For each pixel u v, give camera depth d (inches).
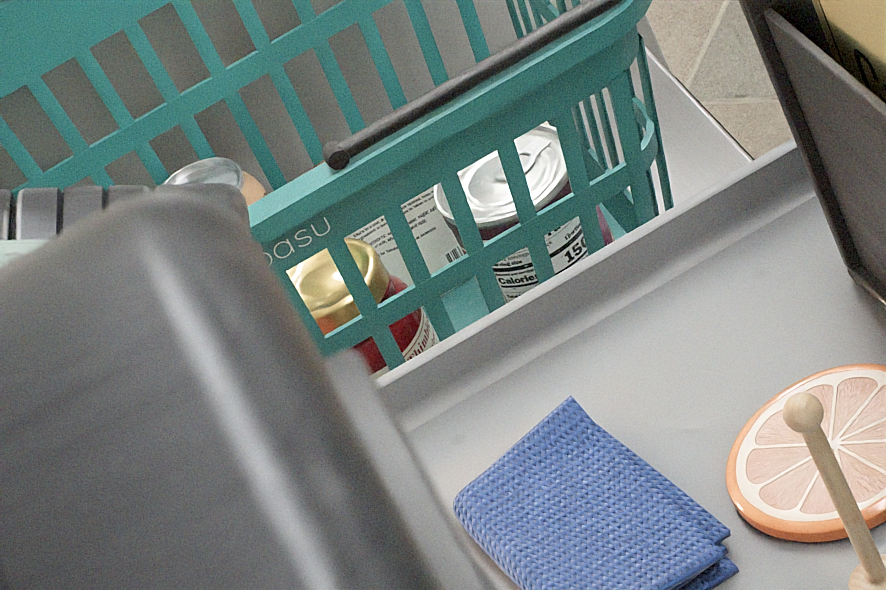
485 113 46.62
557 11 54.18
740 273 39.46
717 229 40.08
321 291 51.98
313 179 46.33
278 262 47.46
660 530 35.46
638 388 38.47
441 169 47.67
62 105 59.21
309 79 61.10
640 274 40.01
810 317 38.15
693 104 58.93
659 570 34.88
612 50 47.61
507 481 37.30
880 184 34.68
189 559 6.65
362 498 6.77
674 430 37.52
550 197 51.16
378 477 6.94
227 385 6.93
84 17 56.11
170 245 7.49
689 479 36.68
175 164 61.04
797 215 39.93
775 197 40.14
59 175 57.40
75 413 7.01
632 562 35.22
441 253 56.47
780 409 36.57
